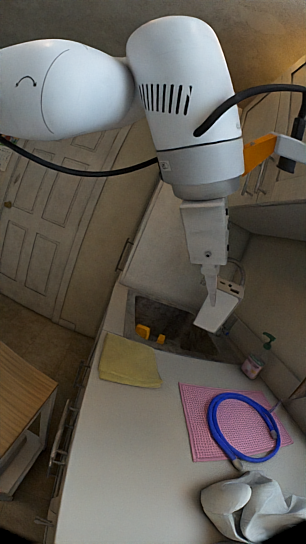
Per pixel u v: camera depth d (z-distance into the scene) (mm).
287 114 408
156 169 1460
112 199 1478
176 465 161
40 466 358
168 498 92
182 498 91
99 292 1596
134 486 111
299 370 372
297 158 93
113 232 1521
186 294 993
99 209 1484
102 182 1436
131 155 1428
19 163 1370
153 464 159
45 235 1498
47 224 1484
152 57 75
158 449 192
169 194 903
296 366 392
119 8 427
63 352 1301
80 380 1101
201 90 83
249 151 112
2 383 296
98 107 90
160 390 349
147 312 913
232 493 73
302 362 378
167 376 406
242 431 245
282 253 678
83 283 1574
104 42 753
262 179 511
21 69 55
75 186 1452
